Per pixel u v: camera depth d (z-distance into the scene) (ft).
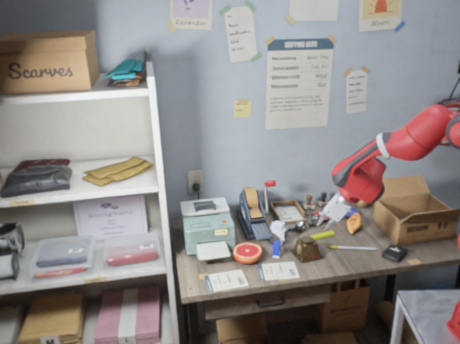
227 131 6.782
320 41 6.518
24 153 6.221
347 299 7.603
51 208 6.593
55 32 5.408
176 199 7.051
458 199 8.073
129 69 5.214
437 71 7.046
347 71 6.766
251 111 6.732
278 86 6.657
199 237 6.006
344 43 6.601
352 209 7.059
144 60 6.172
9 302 7.049
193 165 6.888
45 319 6.424
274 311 8.268
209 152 6.856
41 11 5.715
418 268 5.815
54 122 6.137
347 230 6.611
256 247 5.991
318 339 7.533
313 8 6.322
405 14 6.605
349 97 6.933
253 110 6.732
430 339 4.638
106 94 4.983
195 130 6.684
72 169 6.083
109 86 5.220
